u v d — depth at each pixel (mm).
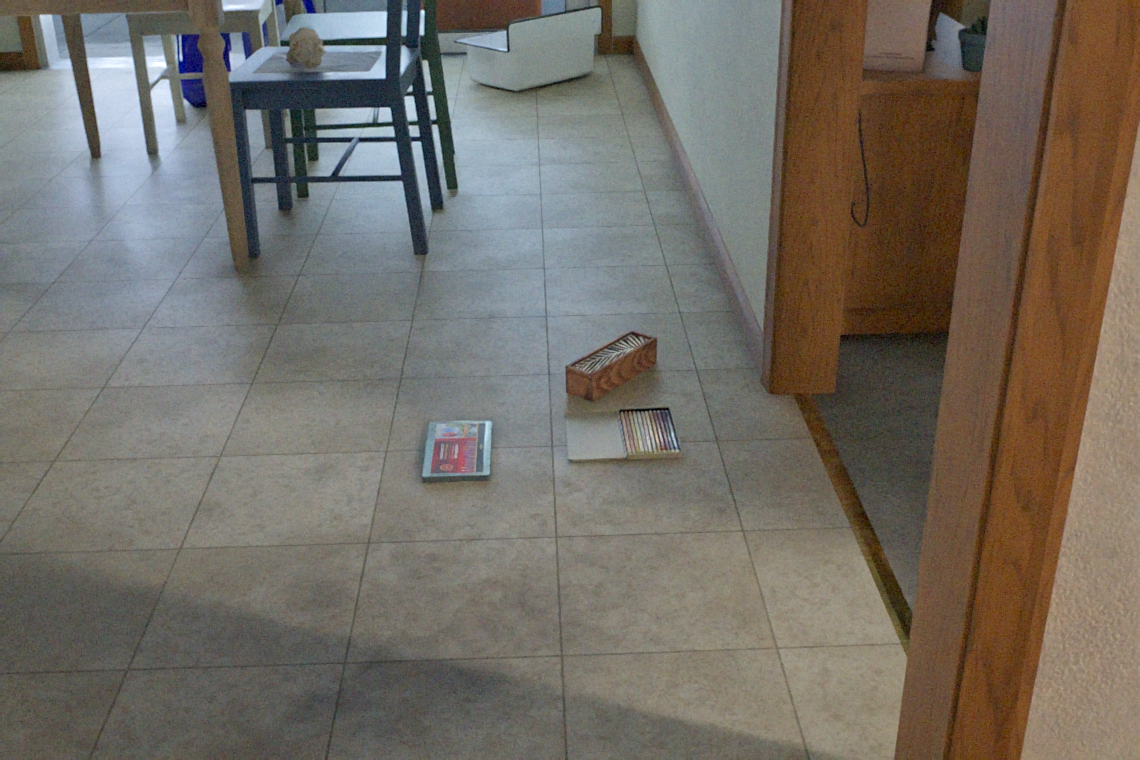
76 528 2094
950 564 1052
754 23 2560
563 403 2474
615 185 3748
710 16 3178
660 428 2366
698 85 3447
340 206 3615
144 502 2165
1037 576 988
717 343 2716
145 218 3551
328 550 2022
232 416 2449
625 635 1811
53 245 3362
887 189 2580
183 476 2243
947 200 2595
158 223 3510
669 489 2174
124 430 2404
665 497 2150
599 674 1735
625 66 5225
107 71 5335
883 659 1752
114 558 2012
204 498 2174
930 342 2701
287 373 2619
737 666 1744
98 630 1842
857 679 1715
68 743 1627
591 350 2695
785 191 2304
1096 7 798
